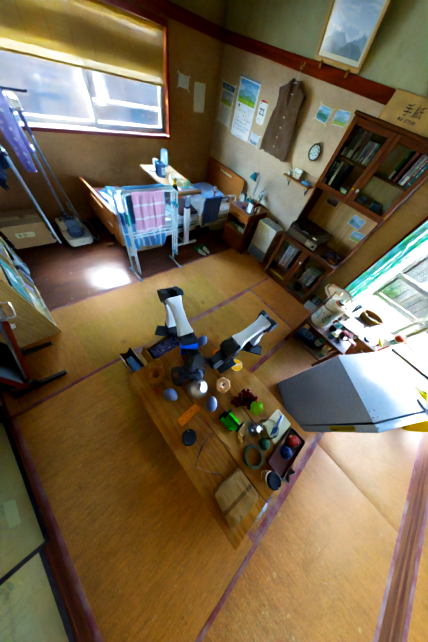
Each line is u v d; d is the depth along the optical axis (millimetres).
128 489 1209
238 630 1007
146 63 1843
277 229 2471
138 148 2286
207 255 2746
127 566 1041
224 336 2030
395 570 1287
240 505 746
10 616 738
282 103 1905
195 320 2058
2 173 1543
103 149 2089
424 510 1533
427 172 1335
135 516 1151
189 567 1088
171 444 835
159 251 2553
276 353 2062
